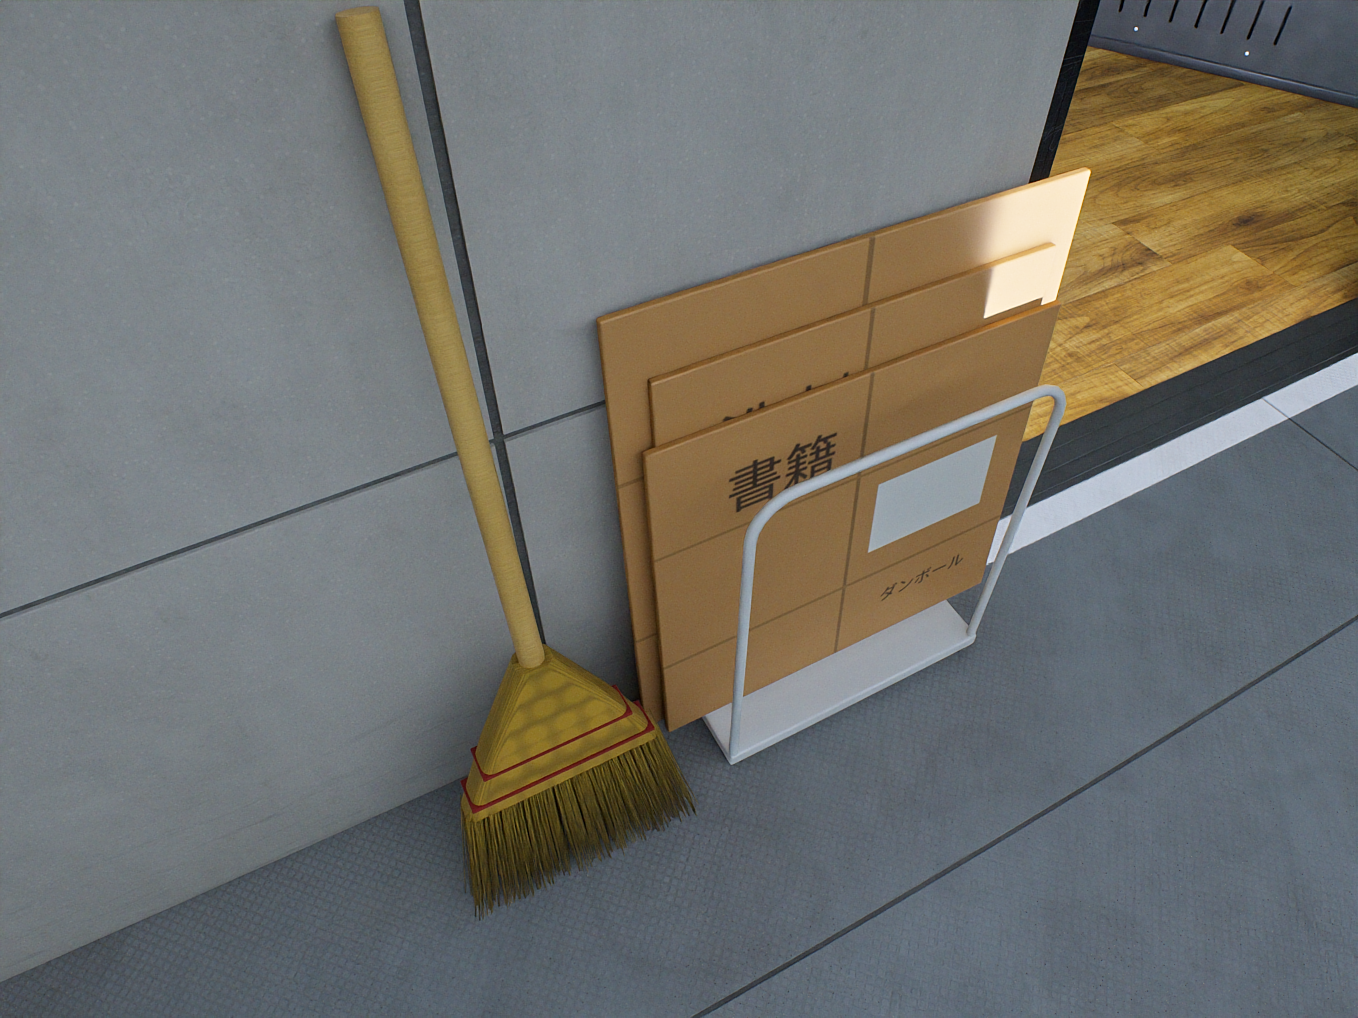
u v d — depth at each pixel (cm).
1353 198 181.3
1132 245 169.0
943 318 80.4
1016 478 129.7
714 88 58.7
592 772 87.8
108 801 76.2
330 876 93.4
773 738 100.6
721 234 67.1
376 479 67.6
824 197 69.3
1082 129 199.1
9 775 69.0
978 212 75.4
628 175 60.1
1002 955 88.1
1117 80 215.8
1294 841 95.1
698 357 70.9
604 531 83.7
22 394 50.6
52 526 56.9
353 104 49.0
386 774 93.2
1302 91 211.6
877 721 105.0
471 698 91.3
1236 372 144.9
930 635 109.1
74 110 42.8
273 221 51.1
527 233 59.4
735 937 89.5
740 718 93.6
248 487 62.2
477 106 52.3
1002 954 88.2
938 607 111.8
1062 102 76.5
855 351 77.7
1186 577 118.3
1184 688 107.5
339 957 88.1
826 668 106.2
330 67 47.2
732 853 95.1
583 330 67.0
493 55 50.7
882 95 65.4
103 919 87.0
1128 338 150.8
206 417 57.2
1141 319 154.2
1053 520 124.8
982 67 68.0
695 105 58.9
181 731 74.9
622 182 60.2
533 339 65.4
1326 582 117.6
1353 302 157.5
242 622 70.1
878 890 92.4
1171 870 93.3
